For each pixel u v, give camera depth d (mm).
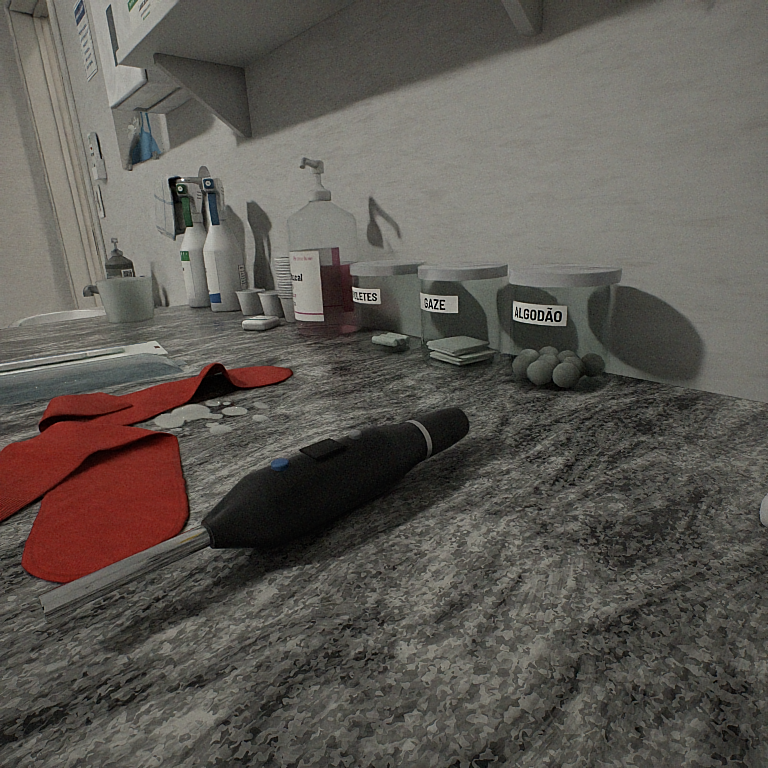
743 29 368
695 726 149
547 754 143
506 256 570
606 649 177
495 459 321
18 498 296
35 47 2418
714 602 196
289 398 457
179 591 216
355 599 206
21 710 164
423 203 648
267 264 1004
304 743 149
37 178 2608
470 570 220
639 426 361
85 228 2704
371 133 691
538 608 197
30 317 1481
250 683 170
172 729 156
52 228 2693
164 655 183
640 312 471
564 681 165
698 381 447
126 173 1562
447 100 582
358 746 148
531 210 533
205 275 1031
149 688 170
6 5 2305
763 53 363
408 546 239
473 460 322
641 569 216
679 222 429
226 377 487
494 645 181
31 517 279
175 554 208
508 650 178
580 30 454
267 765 144
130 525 263
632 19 421
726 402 399
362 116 697
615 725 150
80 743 153
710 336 431
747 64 371
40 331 858
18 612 208
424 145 624
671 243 438
